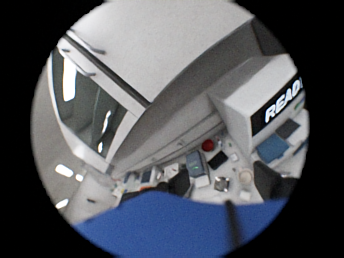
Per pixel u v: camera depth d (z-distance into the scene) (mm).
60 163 677
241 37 197
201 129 583
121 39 99
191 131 600
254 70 167
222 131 600
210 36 92
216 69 363
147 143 782
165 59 135
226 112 289
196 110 546
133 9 55
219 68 355
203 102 505
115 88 173
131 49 117
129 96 189
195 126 596
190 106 531
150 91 181
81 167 1888
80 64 113
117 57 125
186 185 84
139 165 1025
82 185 2221
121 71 148
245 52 248
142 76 159
